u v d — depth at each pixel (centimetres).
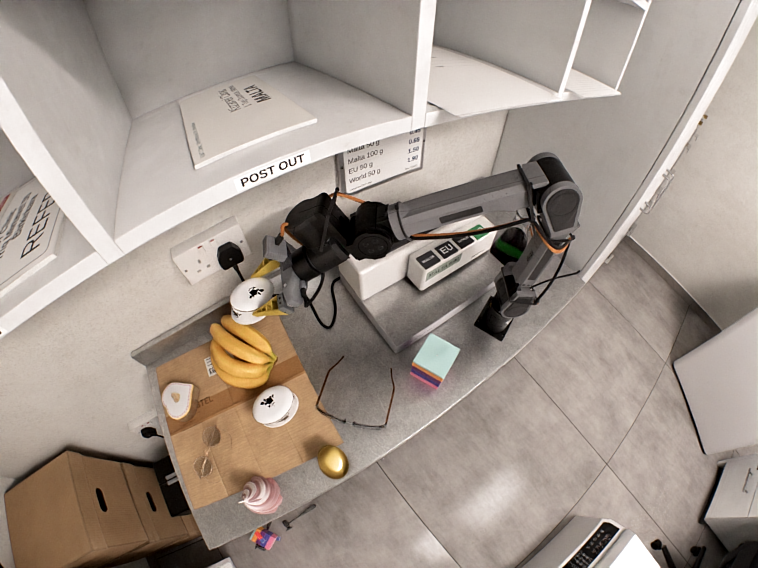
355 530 106.4
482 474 122.4
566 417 137.0
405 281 71.7
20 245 14.6
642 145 50.5
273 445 52.4
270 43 33.9
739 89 88.6
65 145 11.2
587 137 62.1
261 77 33.4
